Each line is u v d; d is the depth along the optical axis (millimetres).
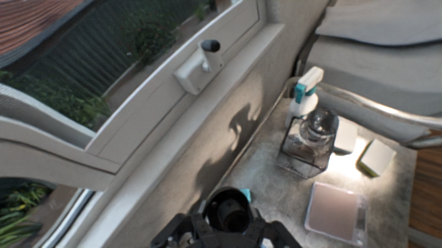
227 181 413
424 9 332
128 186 249
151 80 218
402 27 345
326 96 553
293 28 465
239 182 399
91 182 204
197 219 139
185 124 278
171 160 248
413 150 252
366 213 230
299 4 419
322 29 517
